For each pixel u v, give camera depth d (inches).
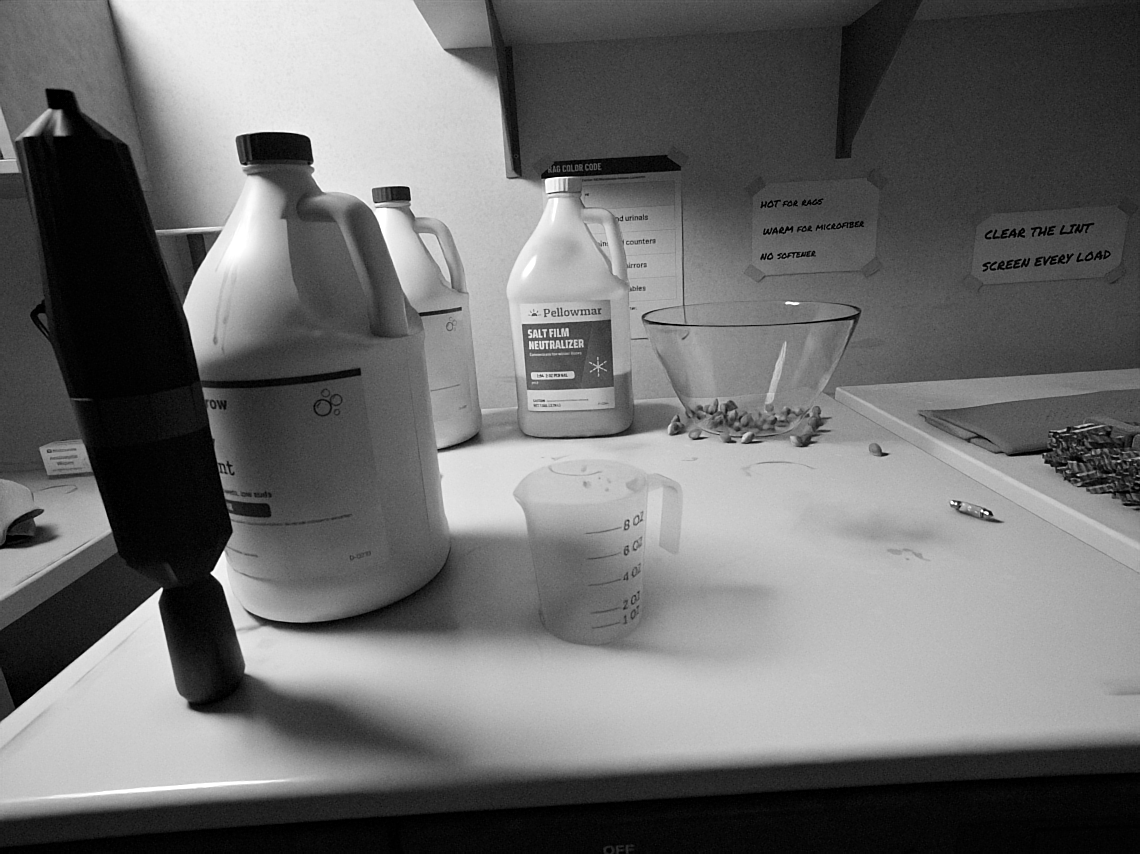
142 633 16.55
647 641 15.02
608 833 11.75
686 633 15.23
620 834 11.76
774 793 11.96
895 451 26.61
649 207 39.95
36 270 40.19
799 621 15.43
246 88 37.64
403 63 37.46
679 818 11.72
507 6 31.24
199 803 11.48
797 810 11.74
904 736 11.76
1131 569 16.89
